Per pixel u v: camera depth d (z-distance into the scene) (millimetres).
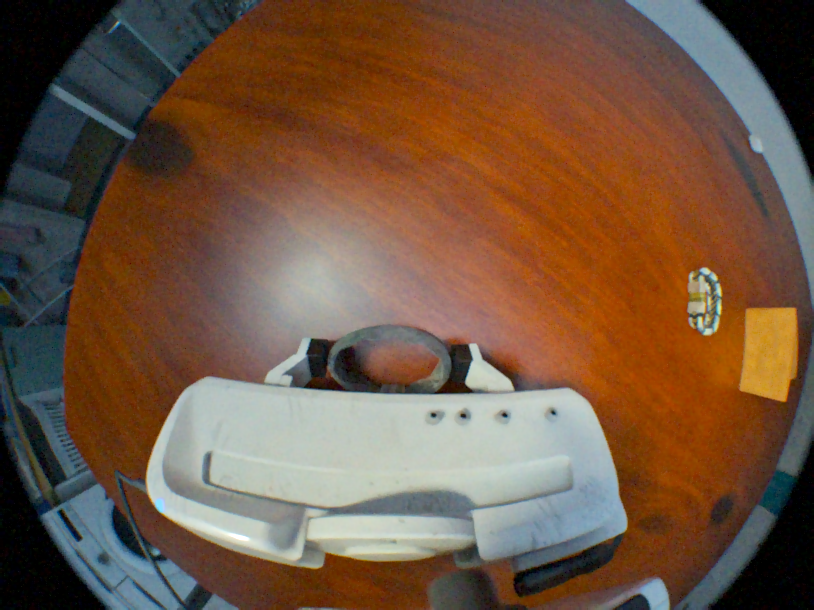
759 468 183
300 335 182
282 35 180
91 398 184
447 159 181
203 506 55
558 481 84
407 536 58
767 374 132
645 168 180
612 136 180
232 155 181
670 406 182
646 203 180
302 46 180
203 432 85
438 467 89
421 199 181
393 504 78
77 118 932
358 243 182
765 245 179
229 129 181
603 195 181
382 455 92
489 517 73
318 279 182
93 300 183
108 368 184
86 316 183
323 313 182
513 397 119
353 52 180
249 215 182
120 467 185
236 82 180
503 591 185
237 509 60
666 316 181
